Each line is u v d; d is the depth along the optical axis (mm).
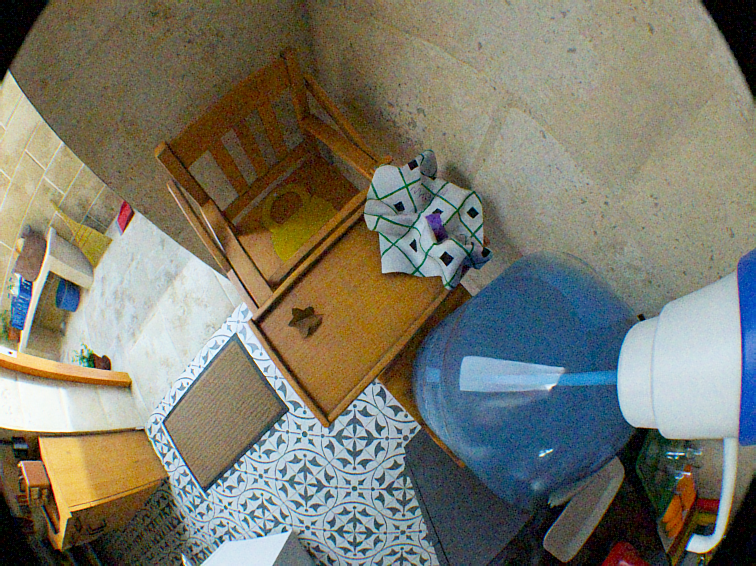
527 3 169
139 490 668
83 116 194
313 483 986
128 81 245
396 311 437
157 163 442
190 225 662
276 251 665
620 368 118
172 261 1271
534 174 371
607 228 299
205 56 356
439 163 559
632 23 77
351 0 346
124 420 863
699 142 83
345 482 991
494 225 551
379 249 466
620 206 257
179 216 604
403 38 361
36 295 657
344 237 472
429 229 396
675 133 114
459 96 381
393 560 870
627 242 274
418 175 455
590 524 200
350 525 929
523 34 211
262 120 498
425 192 487
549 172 342
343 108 681
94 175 1002
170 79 329
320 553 878
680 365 62
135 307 1192
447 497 478
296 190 712
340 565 859
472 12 236
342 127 538
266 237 680
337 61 534
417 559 869
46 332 942
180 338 1151
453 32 286
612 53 131
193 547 810
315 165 743
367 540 906
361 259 461
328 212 692
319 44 520
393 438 1048
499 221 526
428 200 487
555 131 284
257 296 456
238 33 371
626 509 200
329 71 588
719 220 91
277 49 482
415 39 346
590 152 254
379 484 990
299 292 445
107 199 1226
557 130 280
